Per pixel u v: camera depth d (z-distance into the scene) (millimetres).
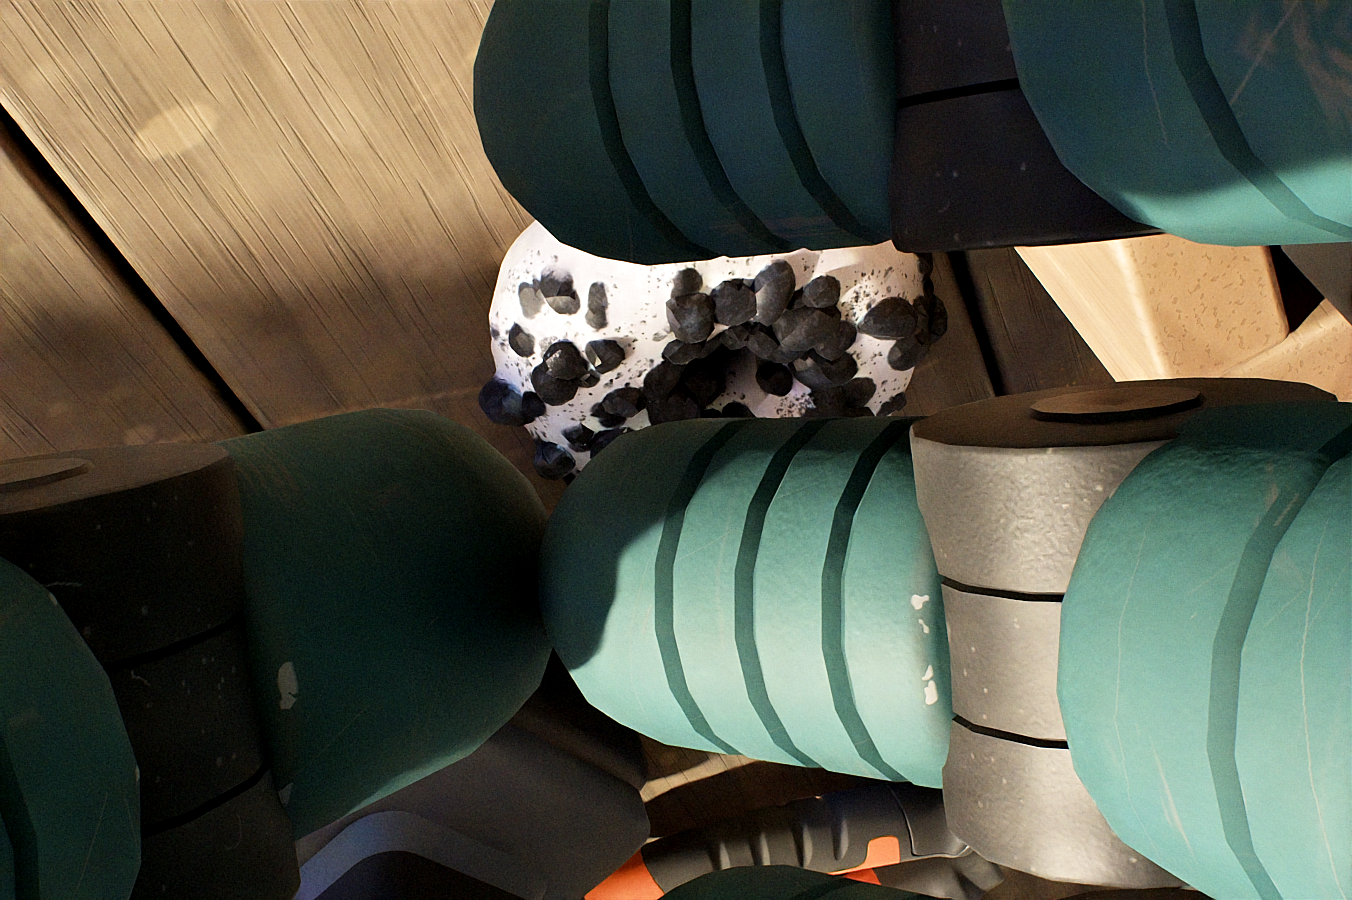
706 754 402
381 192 280
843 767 110
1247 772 76
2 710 85
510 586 126
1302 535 76
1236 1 69
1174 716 80
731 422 118
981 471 93
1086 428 94
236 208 275
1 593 90
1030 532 91
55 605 93
